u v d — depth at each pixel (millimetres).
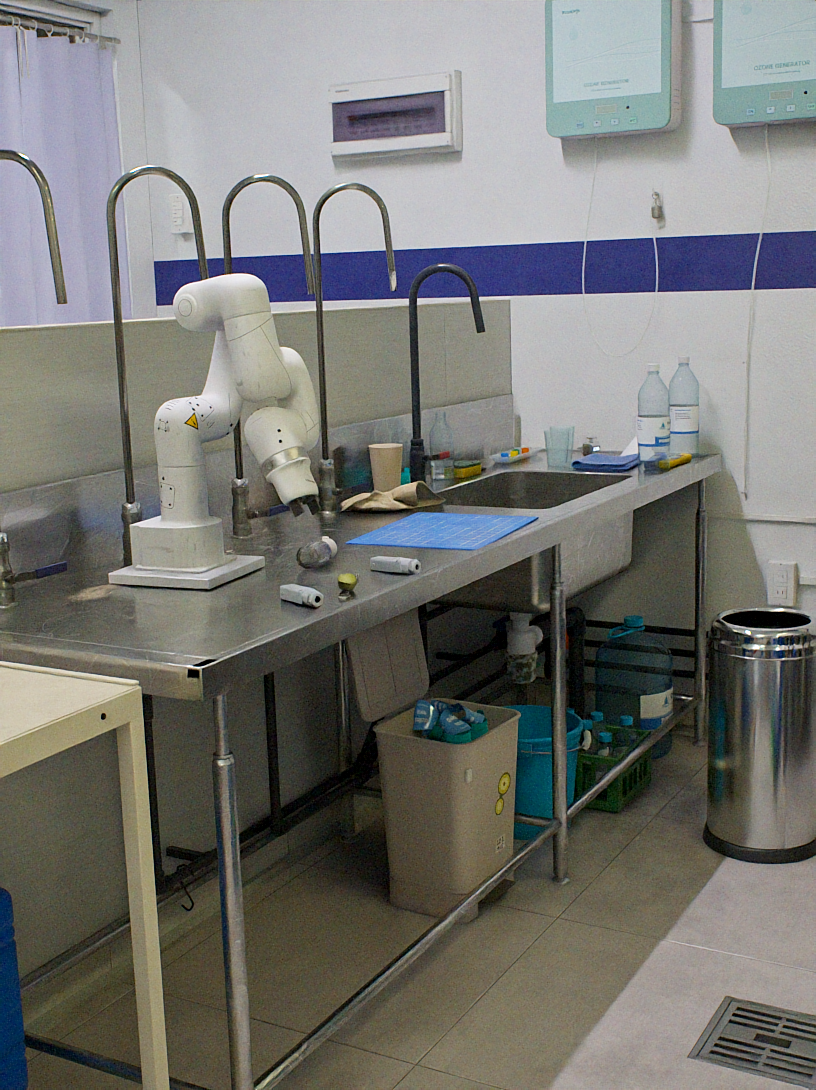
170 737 2727
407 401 3478
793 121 3458
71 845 2496
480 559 2440
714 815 3115
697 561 3716
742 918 2785
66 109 4081
